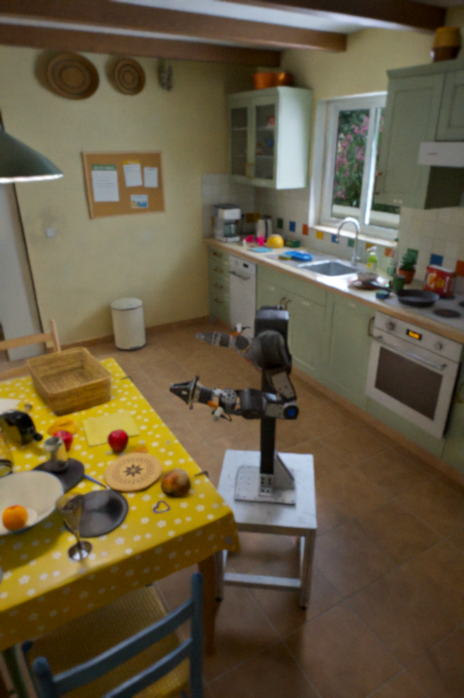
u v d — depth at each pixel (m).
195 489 1.524
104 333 4.438
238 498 1.863
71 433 1.703
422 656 1.759
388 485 2.636
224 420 3.251
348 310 3.060
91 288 4.212
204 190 4.410
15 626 1.163
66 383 2.178
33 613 1.175
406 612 1.924
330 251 3.918
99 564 1.254
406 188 2.745
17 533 1.348
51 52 3.402
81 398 1.934
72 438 1.690
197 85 4.024
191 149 4.208
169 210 4.315
